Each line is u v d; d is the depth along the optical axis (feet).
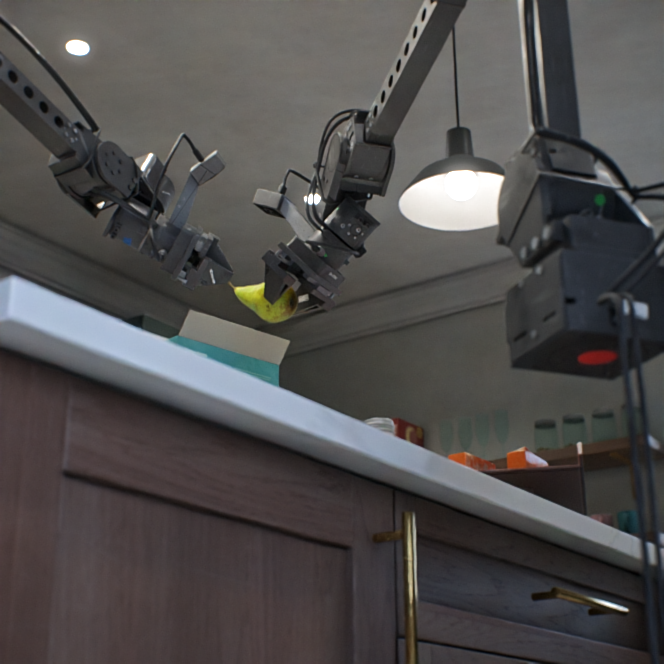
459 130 7.991
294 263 5.078
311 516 3.419
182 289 16.505
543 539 4.688
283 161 13.143
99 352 2.666
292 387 17.589
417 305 16.528
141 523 2.877
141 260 15.594
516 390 15.319
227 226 14.659
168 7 10.543
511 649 4.252
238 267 15.815
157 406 2.977
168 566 2.923
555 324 2.861
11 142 12.735
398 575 3.735
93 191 4.909
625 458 13.766
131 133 12.569
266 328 17.758
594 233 2.982
